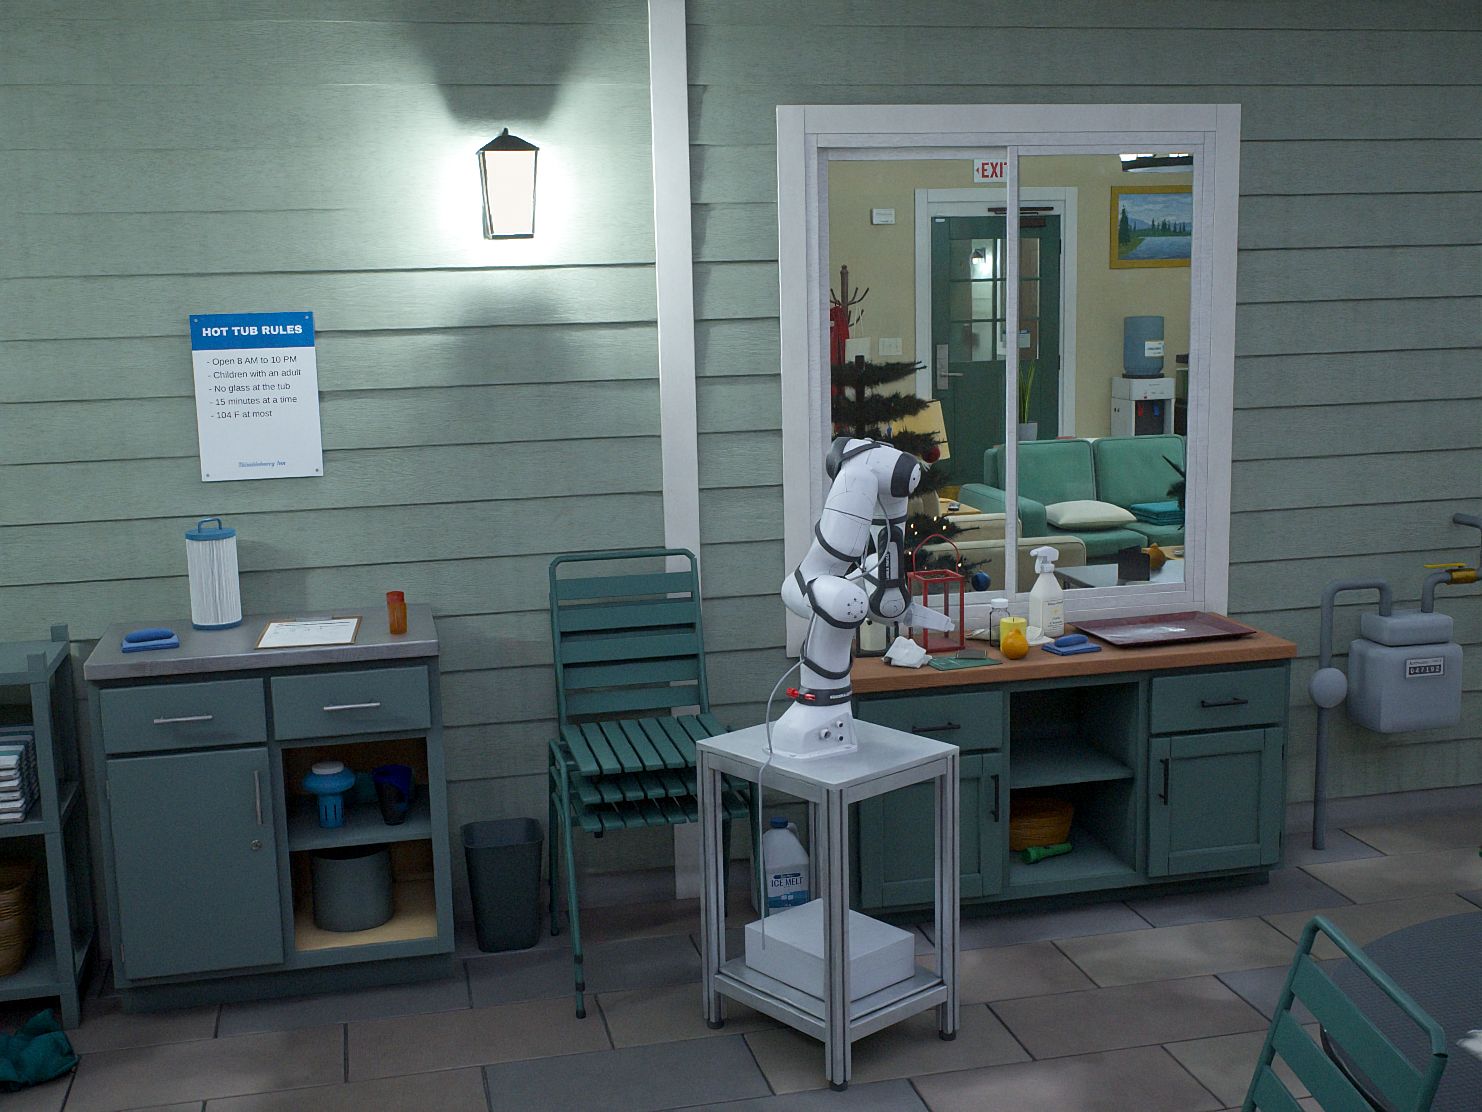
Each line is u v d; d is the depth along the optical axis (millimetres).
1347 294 4909
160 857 3947
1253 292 4842
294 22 4157
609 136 4366
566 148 4353
